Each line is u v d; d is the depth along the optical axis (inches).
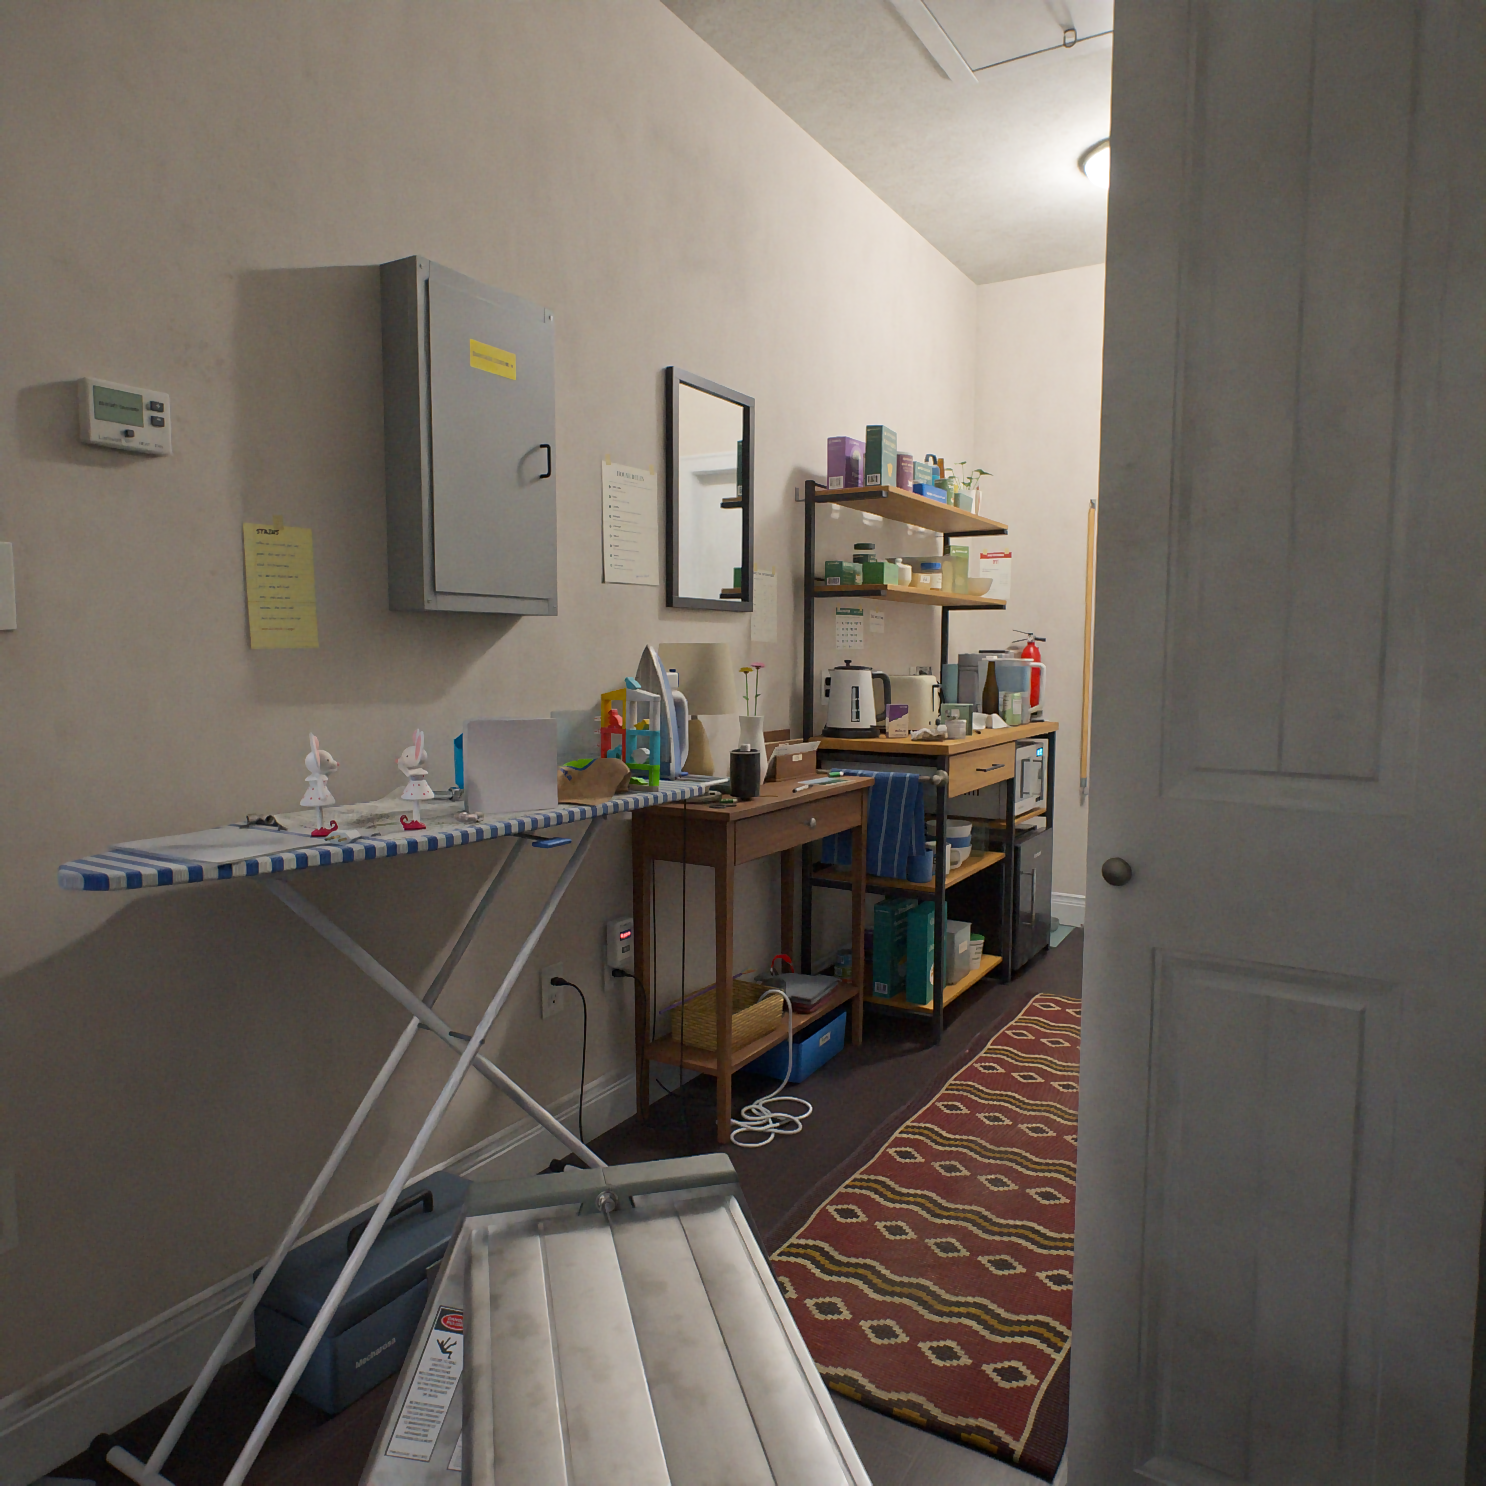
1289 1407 44.19
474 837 62.66
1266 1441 44.77
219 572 65.80
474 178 82.12
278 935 70.56
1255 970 43.64
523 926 90.88
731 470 115.02
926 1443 61.56
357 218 73.18
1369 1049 41.82
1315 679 41.77
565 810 70.05
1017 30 104.80
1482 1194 39.87
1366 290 39.94
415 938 80.68
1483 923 39.23
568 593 93.81
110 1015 61.38
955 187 141.24
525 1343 24.91
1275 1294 44.16
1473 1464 43.75
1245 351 42.25
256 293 67.03
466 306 76.95
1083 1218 48.04
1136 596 44.90
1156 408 43.95
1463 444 38.52
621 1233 29.62
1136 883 45.75
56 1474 58.98
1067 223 152.94
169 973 64.28
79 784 59.31
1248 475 42.51
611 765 75.87
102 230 58.96
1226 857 43.76
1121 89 43.79
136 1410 63.25
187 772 64.65
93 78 58.18
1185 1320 46.18
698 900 114.24
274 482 68.73
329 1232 71.27
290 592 70.05
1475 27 37.47
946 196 144.04
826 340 133.37
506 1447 21.66
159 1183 64.37
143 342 61.17
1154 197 43.41
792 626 129.32
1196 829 44.30
